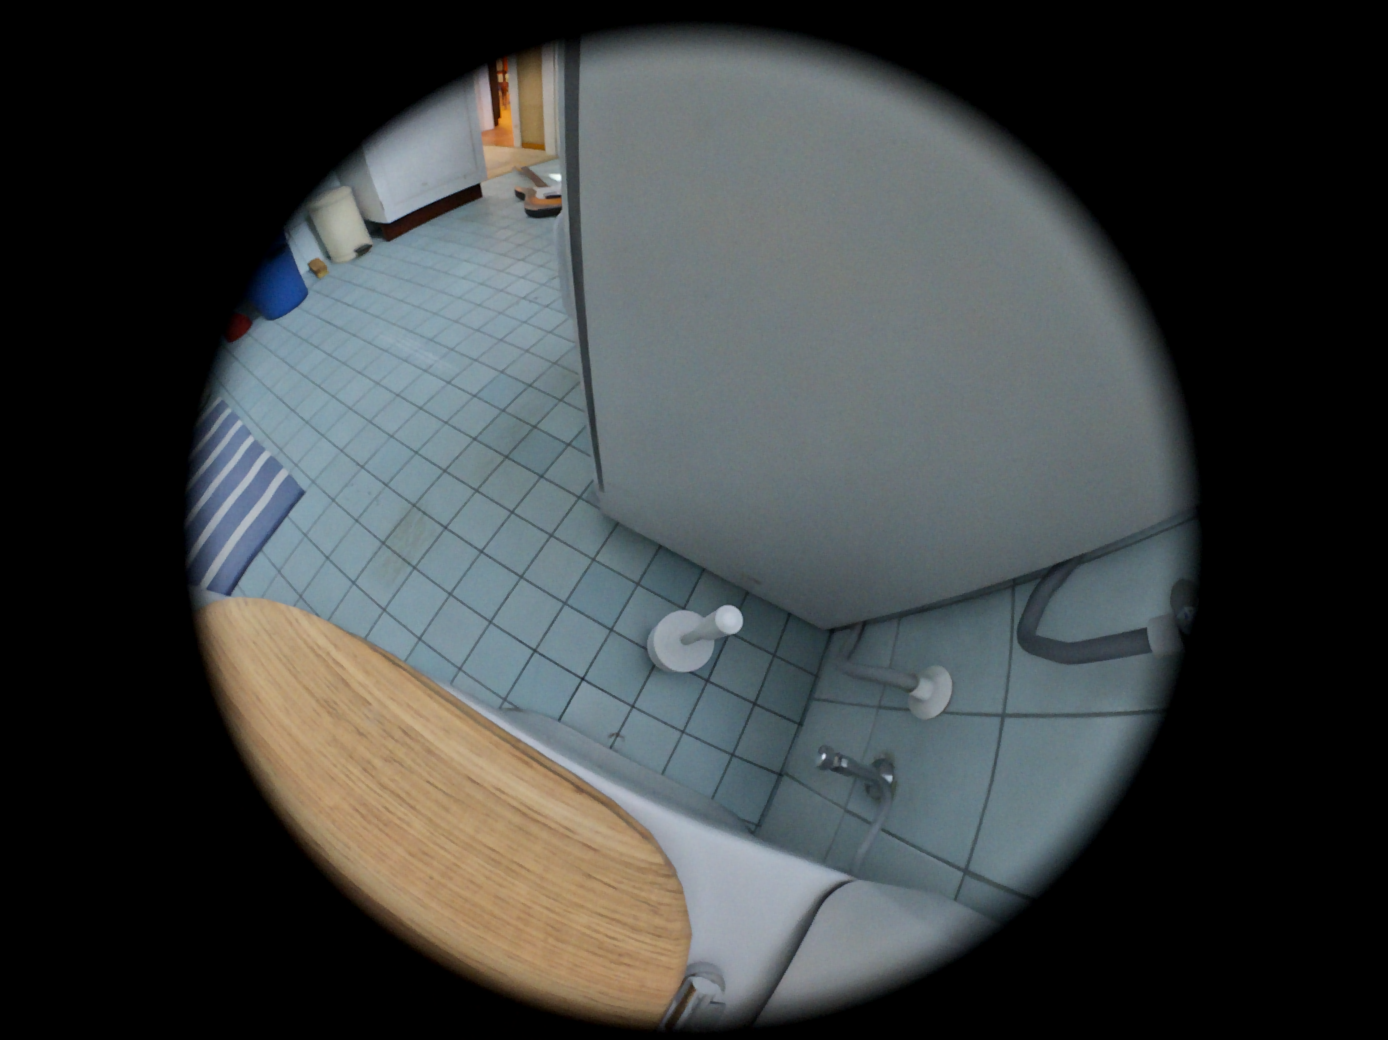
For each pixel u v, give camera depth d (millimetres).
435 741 142
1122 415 132
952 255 131
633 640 610
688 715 573
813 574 487
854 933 127
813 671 644
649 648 564
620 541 682
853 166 119
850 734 457
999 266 122
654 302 240
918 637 436
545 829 136
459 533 624
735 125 122
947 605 411
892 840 278
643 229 192
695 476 418
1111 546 214
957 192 106
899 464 261
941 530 295
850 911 144
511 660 554
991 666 297
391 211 900
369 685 144
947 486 252
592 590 633
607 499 607
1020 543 253
